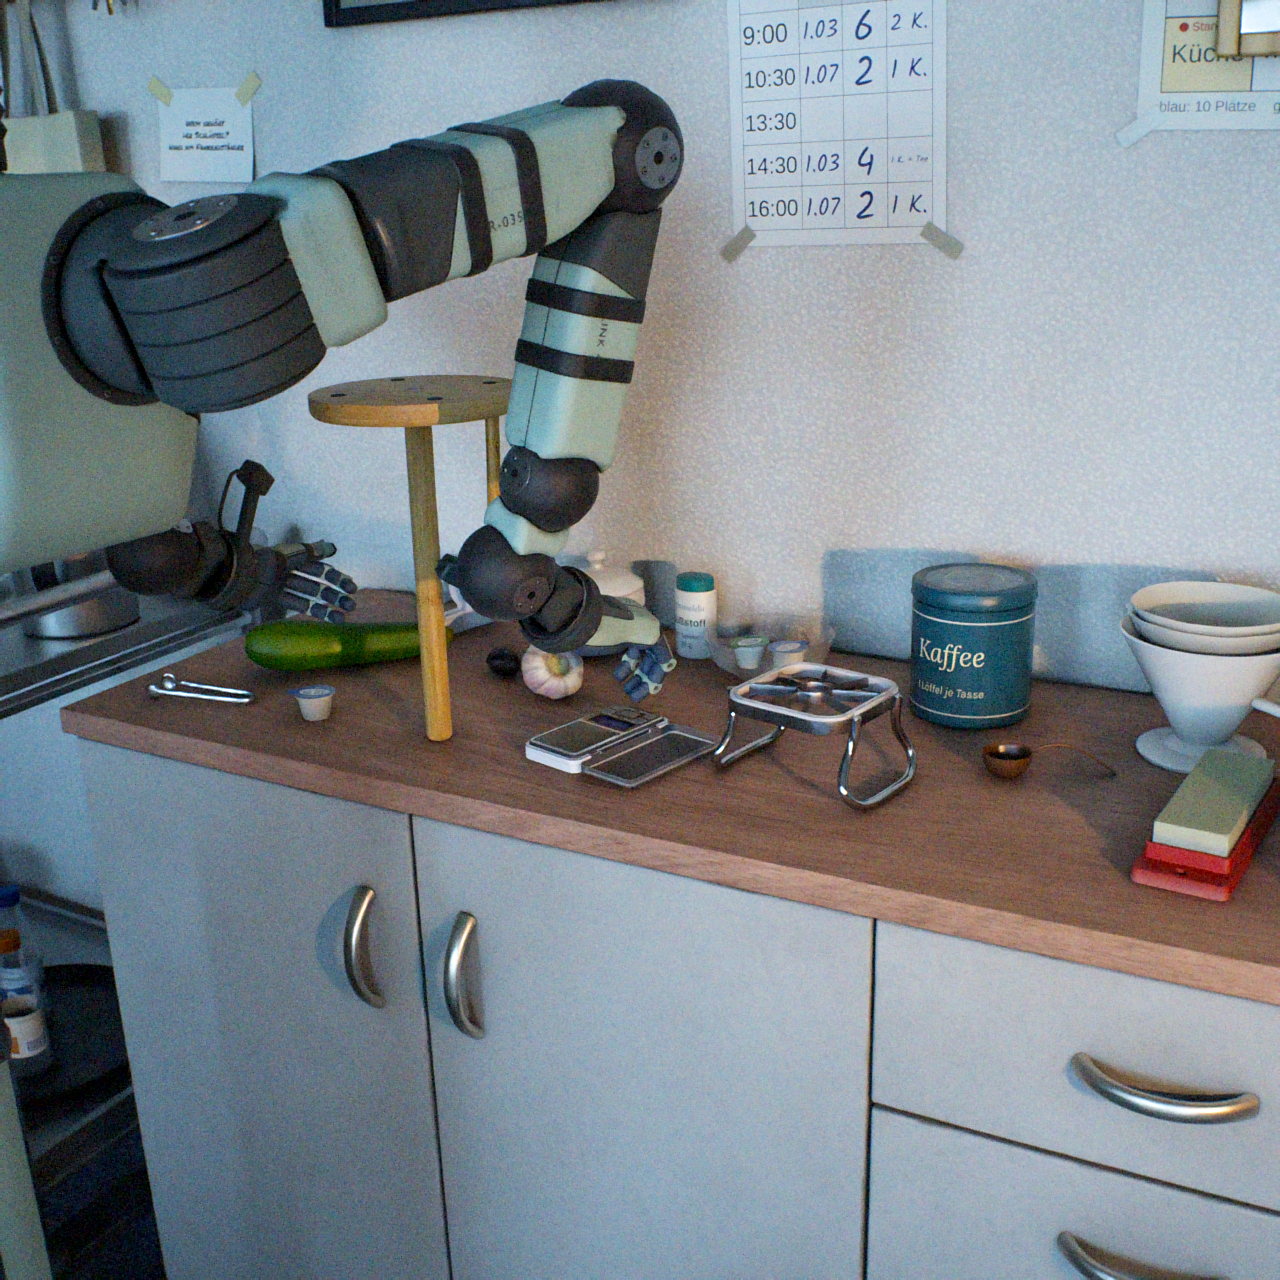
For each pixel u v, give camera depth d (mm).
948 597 1222
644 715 1263
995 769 1141
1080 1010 944
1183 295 1229
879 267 1351
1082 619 1348
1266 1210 923
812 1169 1086
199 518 1870
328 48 1581
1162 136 1203
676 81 1398
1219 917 928
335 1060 1317
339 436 1720
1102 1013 937
